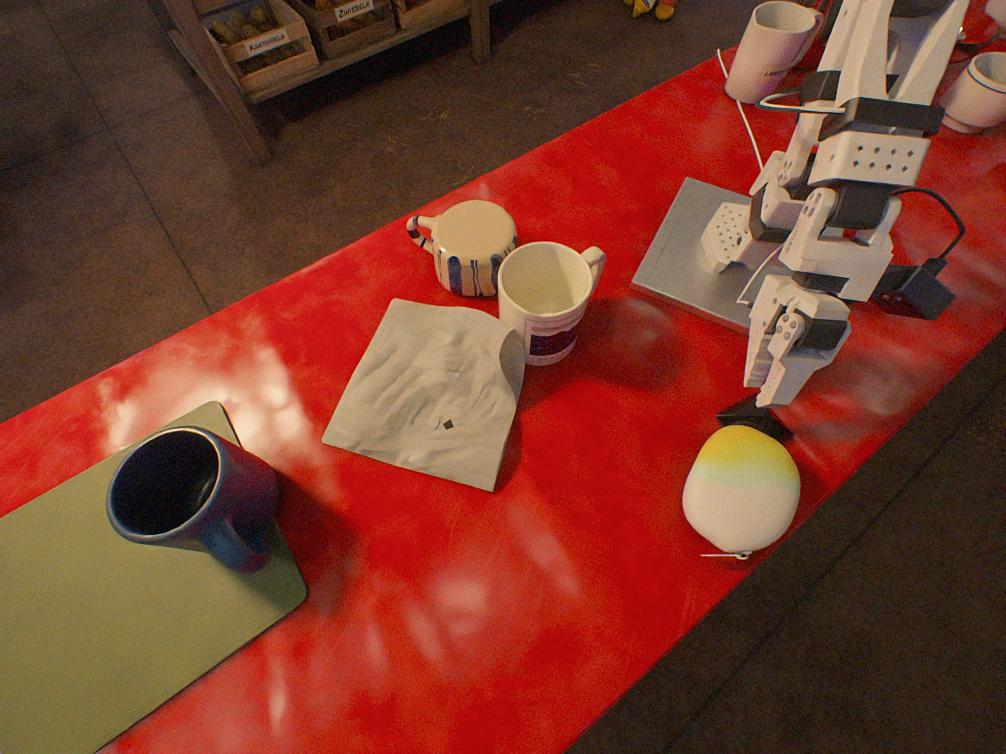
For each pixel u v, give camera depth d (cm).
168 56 206.9
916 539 105.5
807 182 35.0
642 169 56.6
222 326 47.1
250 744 31.1
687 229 50.0
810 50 62.7
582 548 36.4
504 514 37.8
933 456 114.3
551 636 33.7
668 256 48.3
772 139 58.6
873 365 43.3
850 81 29.1
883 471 112.9
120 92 194.9
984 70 57.2
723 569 35.5
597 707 31.6
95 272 148.7
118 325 138.7
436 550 36.6
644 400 42.2
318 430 41.6
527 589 35.1
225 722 31.7
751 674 94.3
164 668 33.0
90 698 32.2
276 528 37.3
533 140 174.0
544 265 41.9
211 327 47.1
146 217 159.8
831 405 41.5
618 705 92.4
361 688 32.4
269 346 45.9
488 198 54.8
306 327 46.8
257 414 42.5
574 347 45.0
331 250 150.7
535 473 39.3
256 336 46.5
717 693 92.9
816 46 62.1
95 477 39.6
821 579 102.1
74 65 205.3
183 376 44.5
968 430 117.2
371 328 46.6
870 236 30.9
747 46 56.9
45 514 38.3
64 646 33.8
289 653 33.5
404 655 33.3
